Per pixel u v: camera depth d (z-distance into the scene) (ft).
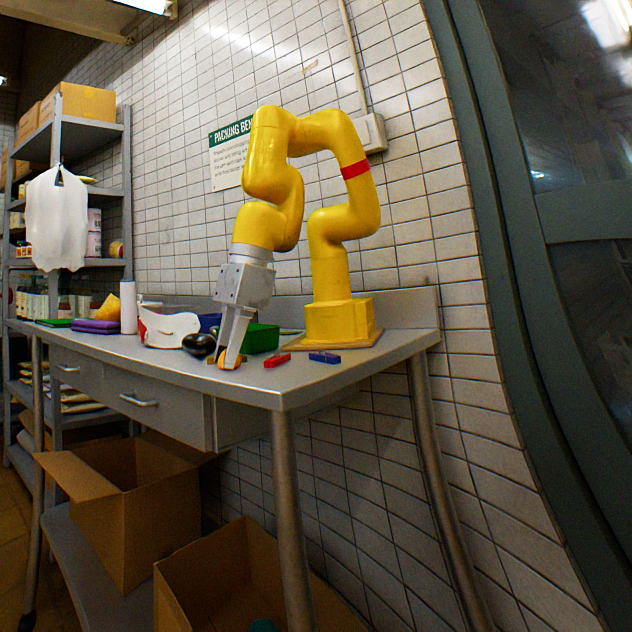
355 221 2.761
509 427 2.185
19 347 8.391
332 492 2.935
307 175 4.002
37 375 4.344
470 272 2.593
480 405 2.317
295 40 4.452
